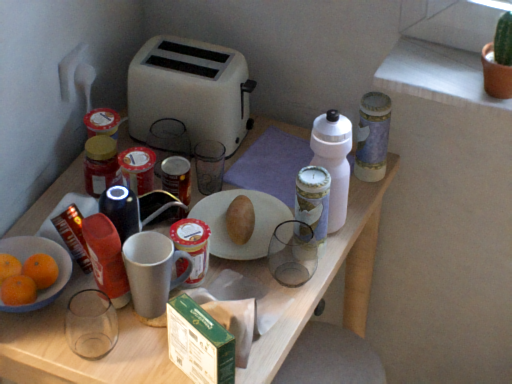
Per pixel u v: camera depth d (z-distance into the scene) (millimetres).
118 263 2112
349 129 2214
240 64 2460
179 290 2215
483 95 2257
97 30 2476
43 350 2107
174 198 2295
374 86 2507
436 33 2376
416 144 2545
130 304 2194
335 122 2209
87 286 2228
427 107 2481
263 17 2525
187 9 2596
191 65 2460
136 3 2602
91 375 2065
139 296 2124
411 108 2499
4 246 2236
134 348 2113
